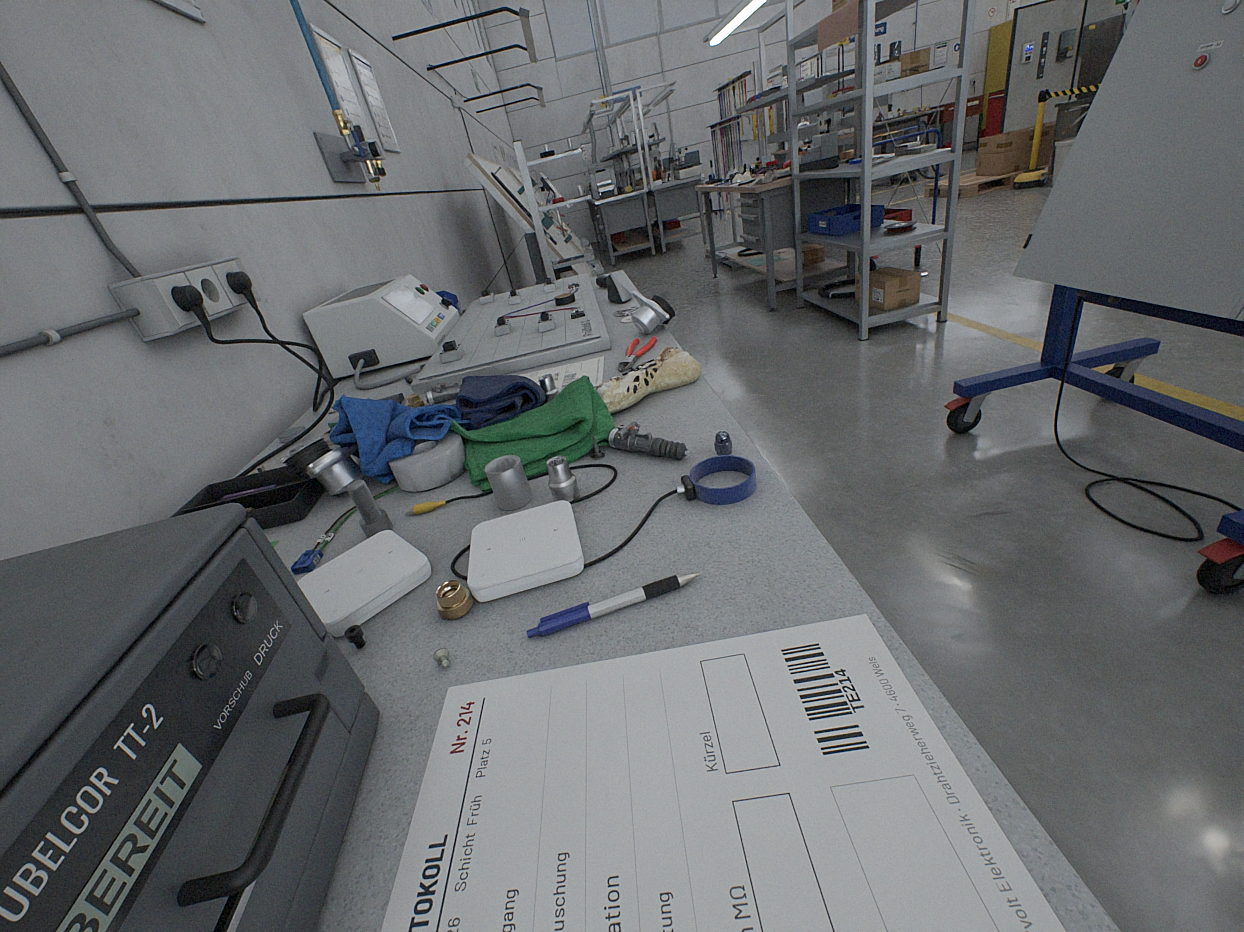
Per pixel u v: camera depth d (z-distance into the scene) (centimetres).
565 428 65.8
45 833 16.1
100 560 25.3
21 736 16.2
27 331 63.3
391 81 249.0
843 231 329.5
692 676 34.4
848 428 228.6
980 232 470.8
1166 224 123.3
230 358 97.1
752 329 374.8
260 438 100.2
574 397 70.3
